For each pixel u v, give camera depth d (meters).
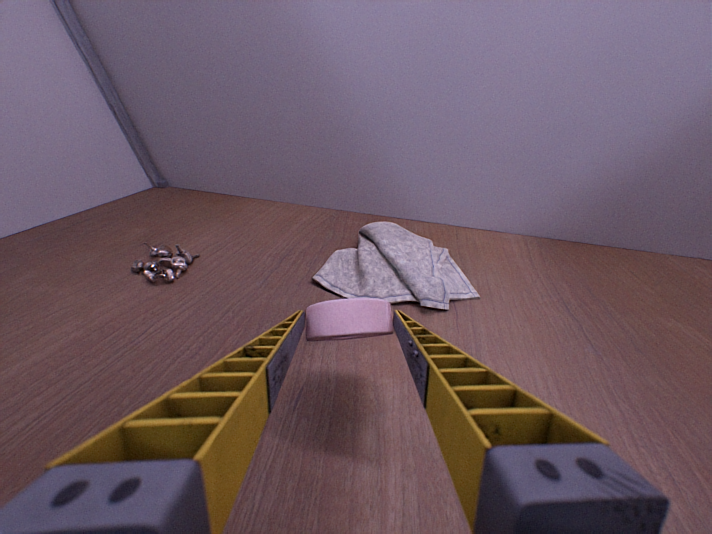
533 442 0.075
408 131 0.454
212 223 0.513
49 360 0.255
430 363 0.100
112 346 0.271
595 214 0.469
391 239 0.393
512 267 0.426
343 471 0.191
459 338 0.298
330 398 0.235
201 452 0.056
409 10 0.356
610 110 0.374
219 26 0.422
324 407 0.228
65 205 0.506
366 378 0.252
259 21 0.404
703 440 0.220
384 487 0.184
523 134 0.417
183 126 0.553
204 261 0.404
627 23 0.319
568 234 0.504
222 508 0.065
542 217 0.495
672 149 0.385
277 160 0.552
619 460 0.057
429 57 0.383
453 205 0.522
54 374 0.244
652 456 0.208
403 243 0.394
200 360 0.261
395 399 0.236
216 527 0.062
